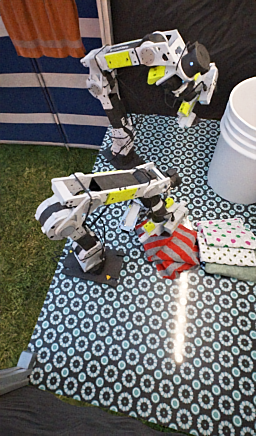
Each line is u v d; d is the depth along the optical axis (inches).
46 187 82.98
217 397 24.44
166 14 33.77
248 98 31.54
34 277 66.25
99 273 31.17
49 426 18.75
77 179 18.87
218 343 26.93
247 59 36.54
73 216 18.53
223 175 33.47
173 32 23.34
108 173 21.34
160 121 47.60
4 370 23.22
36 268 67.60
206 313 28.64
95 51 29.04
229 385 24.89
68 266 32.53
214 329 27.69
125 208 37.32
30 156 91.64
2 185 84.86
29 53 44.62
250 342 26.77
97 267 29.58
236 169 30.67
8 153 93.14
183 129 45.91
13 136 87.86
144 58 23.97
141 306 29.56
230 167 31.29
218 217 35.36
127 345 27.45
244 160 28.70
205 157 41.75
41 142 89.27
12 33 42.29
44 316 29.73
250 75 38.41
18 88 69.43
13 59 62.08
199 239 31.93
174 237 32.24
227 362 25.94
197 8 32.29
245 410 23.76
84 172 85.43
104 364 26.62
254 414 23.56
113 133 36.10
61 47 42.47
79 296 30.72
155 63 23.94
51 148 92.65
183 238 31.63
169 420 23.76
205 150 42.63
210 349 26.68
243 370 25.47
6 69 64.57
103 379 25.90
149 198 25.44
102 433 19.40
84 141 85.28
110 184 20.36
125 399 24.87
